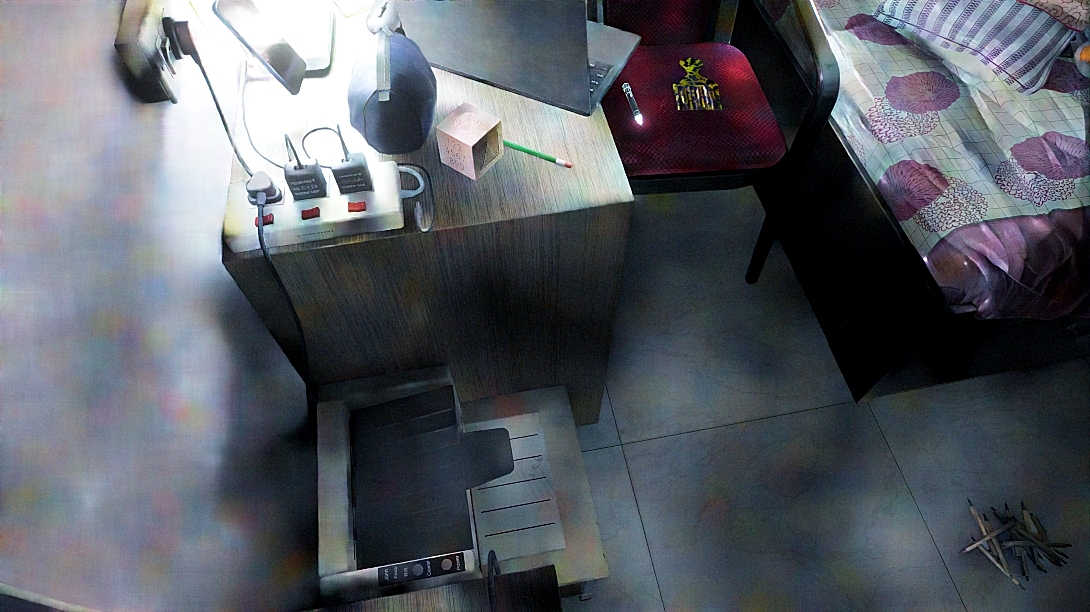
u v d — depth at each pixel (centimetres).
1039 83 137.5
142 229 67.3
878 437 150.3
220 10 83.4
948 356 139.9
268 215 82.4
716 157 133.5
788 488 144.1
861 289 146.4
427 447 102.6
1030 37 136.8
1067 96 139.7
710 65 146.7
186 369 72.4
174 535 63.8
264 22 91.1
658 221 185.4
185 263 76.4
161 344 67.6
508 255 93.6
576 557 107.9
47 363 49.1
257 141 95.5
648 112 138.5
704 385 157.8
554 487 114.3
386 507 99.0
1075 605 130.1
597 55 103.5
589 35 106.3
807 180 162.1
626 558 136.4
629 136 134.6
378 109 85.9
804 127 129.5
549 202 88.7
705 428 151.9
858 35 150.9
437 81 102.4
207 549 70.3
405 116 87.4
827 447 149.1
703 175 136.7
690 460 147.7
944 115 135.8
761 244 160.5
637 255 179.0
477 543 108.1
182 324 73.2
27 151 50.5
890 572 134.3
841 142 147.0
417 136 90.4
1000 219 120.7
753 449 149.0
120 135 65.6
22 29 51.9
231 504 78.4
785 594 132.3
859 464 146.9
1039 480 144.3
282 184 85.9
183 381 71.2
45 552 45.5
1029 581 132.8
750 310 169.2
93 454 53.0
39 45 53.9
